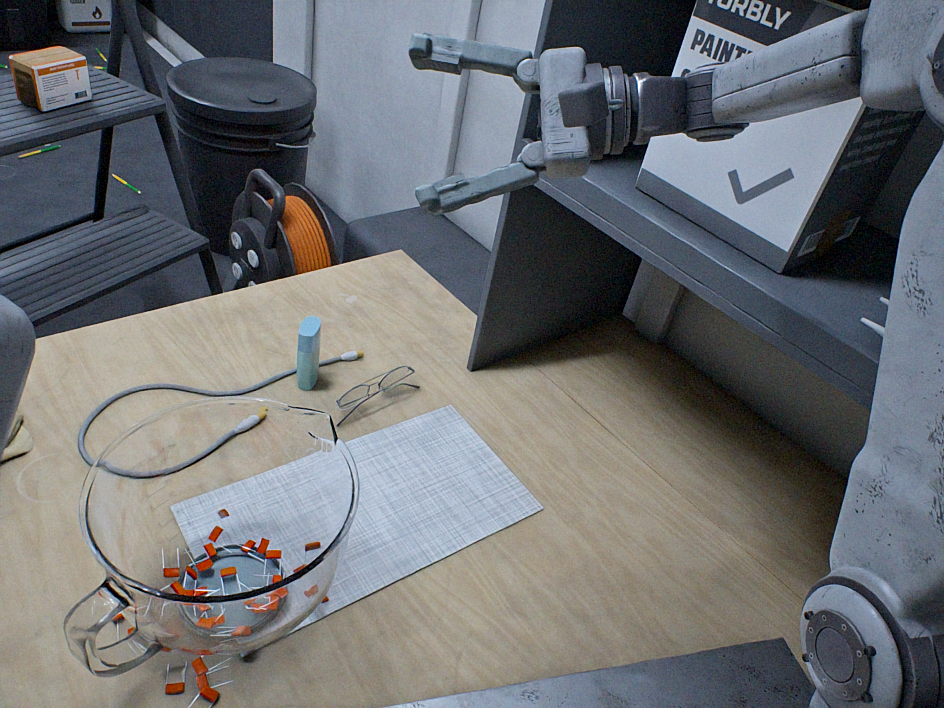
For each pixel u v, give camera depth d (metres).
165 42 2.771
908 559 0.367
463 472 0.945
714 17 0.760
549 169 0.565
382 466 0.930
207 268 1.451
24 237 1.494
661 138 0.850
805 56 0.427
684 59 0.799
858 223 0.848
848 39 0.400
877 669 0.370
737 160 0.785
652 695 0.739
